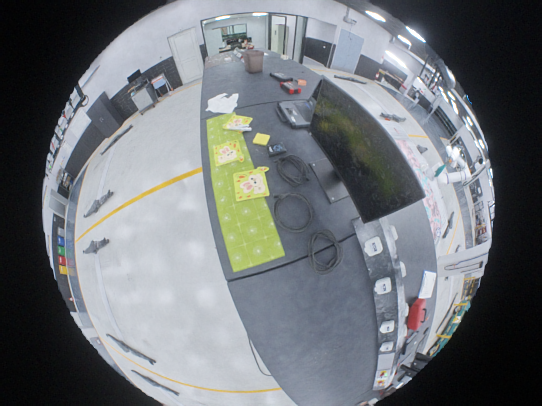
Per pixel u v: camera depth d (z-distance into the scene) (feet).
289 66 4.211
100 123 5.597
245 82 3.423
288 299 1.604
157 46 3.655
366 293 1.566
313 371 1.054
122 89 5.317
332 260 1.736
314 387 0.814
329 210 2.021
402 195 0.928
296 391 0.796
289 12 3.873
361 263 1.741
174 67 7.455
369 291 1.572
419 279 1.490
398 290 1.232
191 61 7.953
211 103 2.740
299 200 2.069
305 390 0.790
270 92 3.130
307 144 2.441
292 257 1.801
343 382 0.752
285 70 3.943
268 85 3.312
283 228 1.916
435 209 2.907
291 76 3.677
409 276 1.561
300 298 1.606
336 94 1.192
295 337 1.381
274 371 1.101
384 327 1.126
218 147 2.372
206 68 4.502
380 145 1.001
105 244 4.329
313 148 2.411
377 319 1.347
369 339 1.206
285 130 2.556
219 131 2.550
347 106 1.153
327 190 2.087
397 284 1.271
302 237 1.891
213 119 2.705
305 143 2.448
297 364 1.158
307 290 1.643
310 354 1.235
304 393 0.735
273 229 1.923
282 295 1.625
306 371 1.068
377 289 1.443
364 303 1.508
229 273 1.716
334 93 1.209
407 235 1.851
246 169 2.233
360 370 0.849
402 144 3.902
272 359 1.219
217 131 2.552
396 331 0.944
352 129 1.269
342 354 1.160
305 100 3.018
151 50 3.646
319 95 1.462
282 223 1.955
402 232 1.877
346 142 1.462
